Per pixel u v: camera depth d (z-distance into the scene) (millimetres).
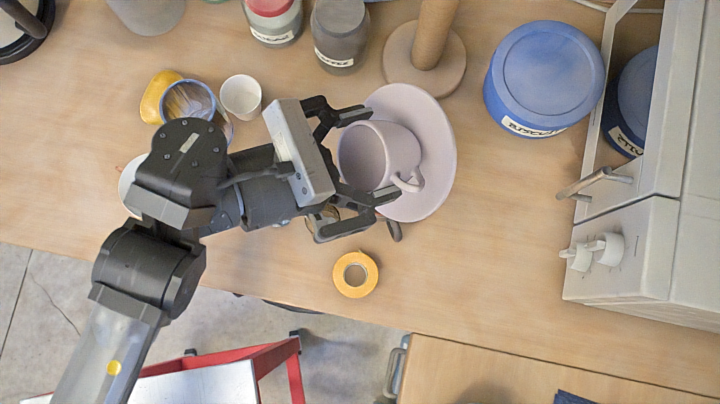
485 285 932
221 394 884
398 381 1507
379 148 689
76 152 973
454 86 969
